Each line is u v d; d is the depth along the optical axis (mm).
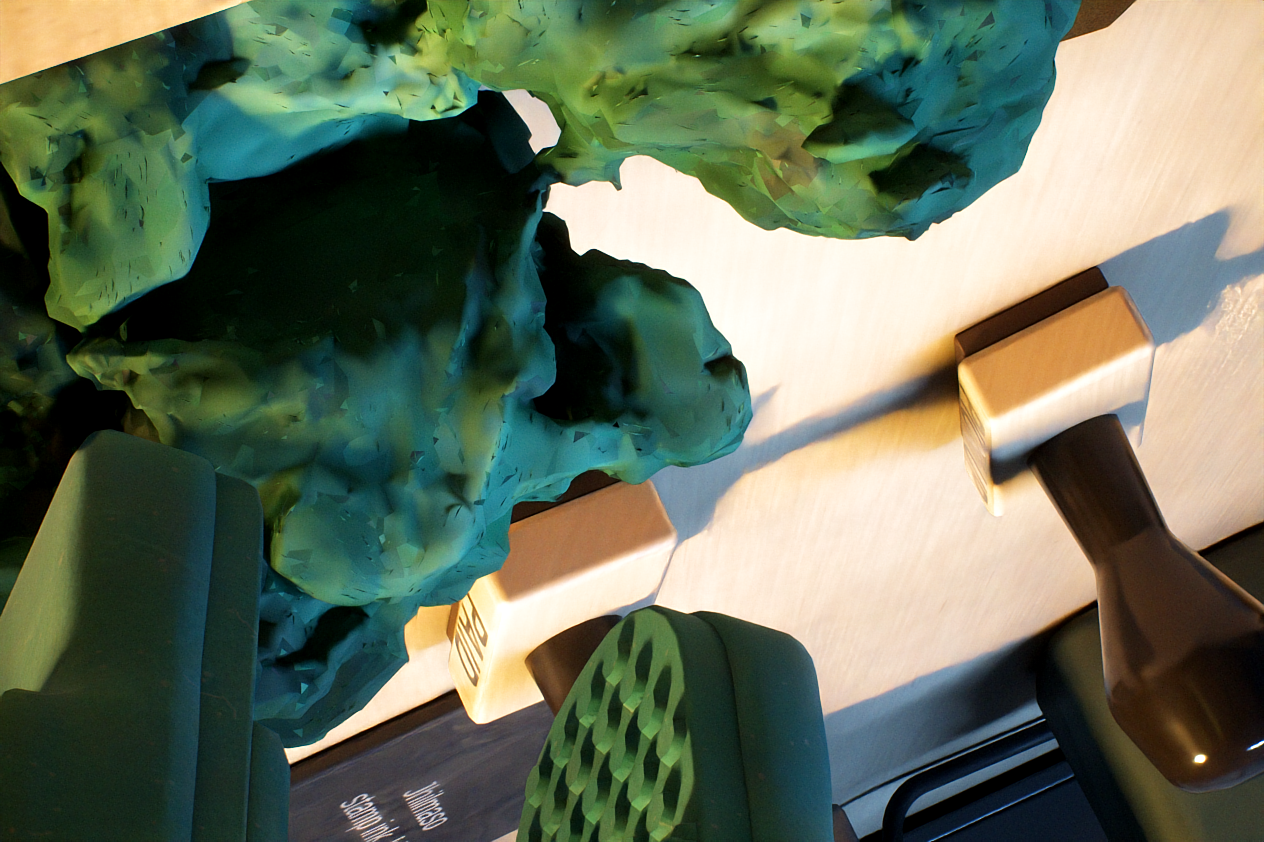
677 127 203
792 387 403
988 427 410
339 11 206
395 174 220
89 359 206
